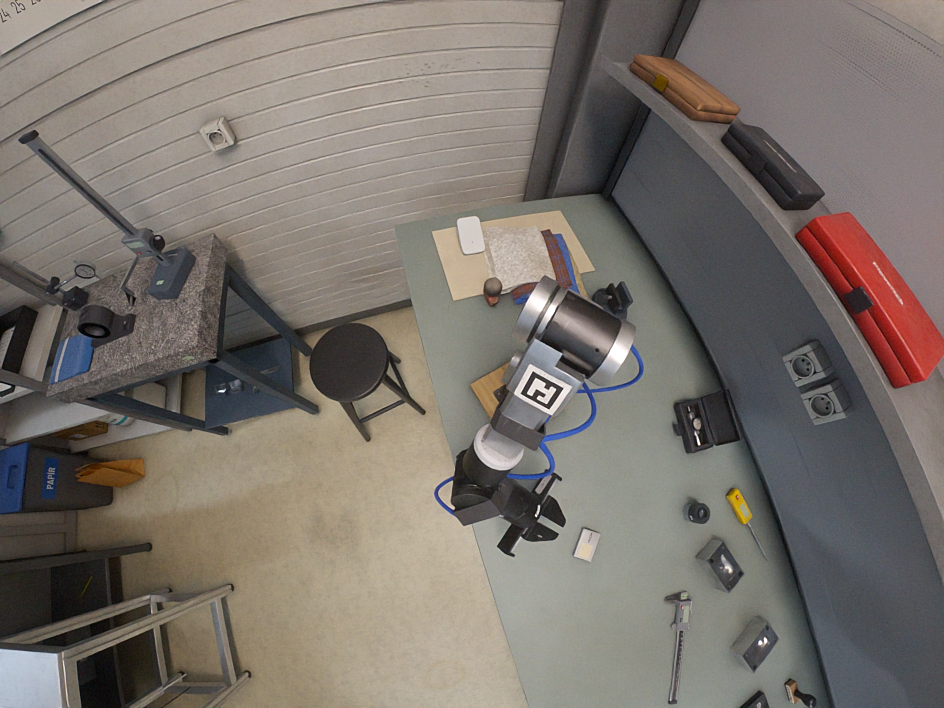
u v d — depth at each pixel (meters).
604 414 0.665
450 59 0.658
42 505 0.818
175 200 0.725
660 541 0.555
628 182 0.819
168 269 0.683
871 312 0.237
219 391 1.257
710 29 0.407
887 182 0.256
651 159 0.702
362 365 1.012
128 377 0.643
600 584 0.523
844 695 0.327
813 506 0.477
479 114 0.831
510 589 0.522
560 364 0.256
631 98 0.665
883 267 0.252
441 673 1.029
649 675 0.440
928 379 0.232
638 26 0.490
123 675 0.843
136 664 0.880
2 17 0.210
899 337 0.212
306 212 0.971
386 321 1.689
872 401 0.228
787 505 0.512
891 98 0.217
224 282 0.856
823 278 0.283
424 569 1.218
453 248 0.828
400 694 0.980
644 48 0.539
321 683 0.974
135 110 0.479
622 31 0.499
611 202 0.939
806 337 0.449
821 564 0.425
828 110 0.294
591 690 0.434
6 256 0.555
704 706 0.401
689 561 0.534
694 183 0.603
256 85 0.564
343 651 1.045
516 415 0.297
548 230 0.846
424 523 1.301
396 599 1.158
